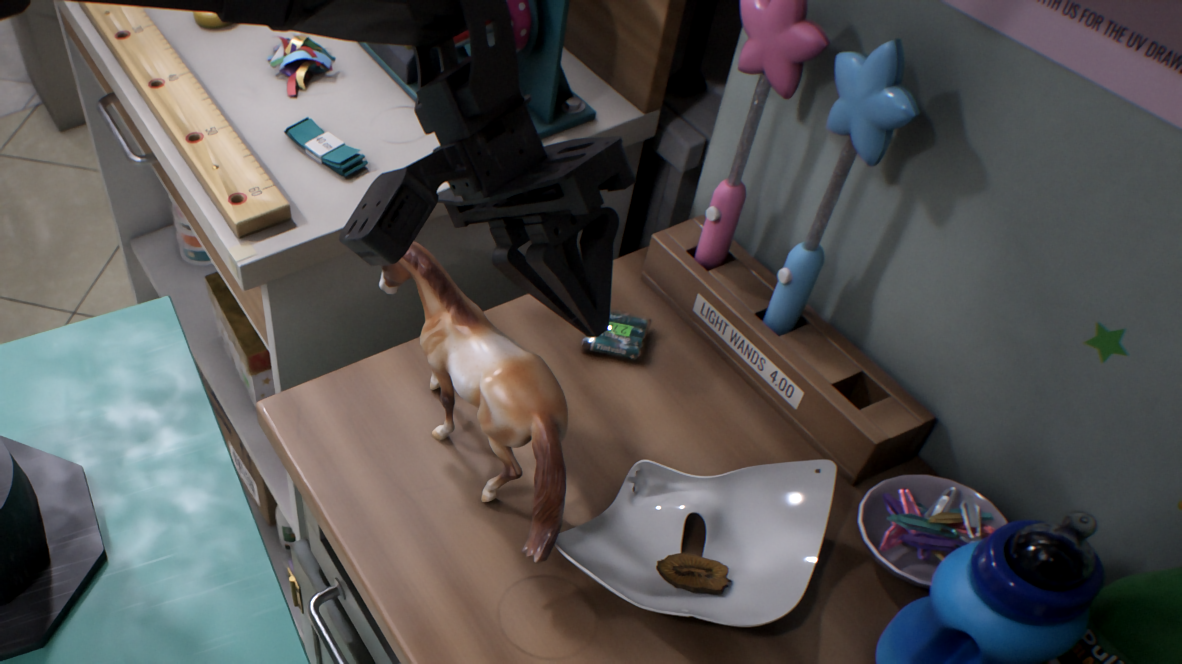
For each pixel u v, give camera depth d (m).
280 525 1.603
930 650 0.603
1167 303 0.543
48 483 0.800
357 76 0.980
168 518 0.780
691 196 0.994
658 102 0.897
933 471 0.734
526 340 0.846
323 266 0.897
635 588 0.690
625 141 0.916
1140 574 0.569
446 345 0.703
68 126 2.548
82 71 1.402
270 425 0.825
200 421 0.832
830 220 0.731
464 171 0.586
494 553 0.733
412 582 0.727
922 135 0.638
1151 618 0.550
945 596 0.567
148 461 0.814
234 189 0.876
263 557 0.751
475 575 0.725
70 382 0.872
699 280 0.802
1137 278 0.553
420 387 0.829
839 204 0.718
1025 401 0.644
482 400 0.673
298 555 0.987
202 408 0.840
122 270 2.234
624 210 1.002
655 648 0.679
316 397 0.835
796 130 0.728
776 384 0.765
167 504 0.788
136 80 0.991
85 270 2.247
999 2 0.563
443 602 0.715
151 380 0.864
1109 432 0.601
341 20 0.539
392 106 0.947
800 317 0.771
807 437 0.757
